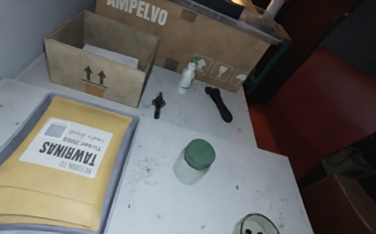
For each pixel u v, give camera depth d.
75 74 0.511
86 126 0.400
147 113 0.580
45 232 0.285
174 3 0.597
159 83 0.690
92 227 0.326
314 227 0.583
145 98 0.618
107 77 0.507
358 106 1.024
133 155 0.455
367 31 2.507
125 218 0.367
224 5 0.631
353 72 1.044
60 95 0.448
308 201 0.626
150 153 0.472
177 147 0.510
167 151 0.492
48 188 0.310
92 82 0.524
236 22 0.655
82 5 0.818
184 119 0.614
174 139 0.523
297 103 1.238
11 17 0.484
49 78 0.530
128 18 0.640
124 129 0.437
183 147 0.516
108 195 0.380
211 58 0.711
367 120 1.002
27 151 0.334
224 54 0.696
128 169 0.429
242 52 0.684
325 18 1.764
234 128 0.664
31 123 0.396
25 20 0.524
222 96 0.765
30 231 0.281
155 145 0.491
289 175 0.577
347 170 1.655
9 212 0.285
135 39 0.629
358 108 1.024
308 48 1.861
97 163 0.360
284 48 1.734
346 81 1.054
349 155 1.653
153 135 0.509
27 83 0.487
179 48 0.695
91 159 0.360
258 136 1.049
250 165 0.553
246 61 0.706
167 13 0.618
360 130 1.019
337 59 1.091
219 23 0.625
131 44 0.643
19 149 0.335
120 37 0.630
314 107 1.172
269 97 2.269
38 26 0.578
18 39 0.518
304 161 1.070
